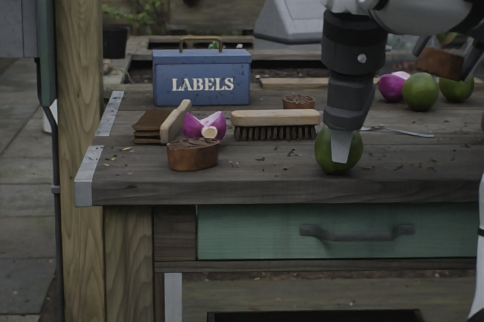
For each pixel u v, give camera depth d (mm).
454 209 1448
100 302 2117
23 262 3431
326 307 3043
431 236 1456
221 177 1403
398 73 2018
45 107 2044
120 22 9017
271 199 1400
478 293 1240
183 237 1439
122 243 1431
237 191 1395
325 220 1442
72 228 2076
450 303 3092
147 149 1574
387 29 1092
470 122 1807
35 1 1919
